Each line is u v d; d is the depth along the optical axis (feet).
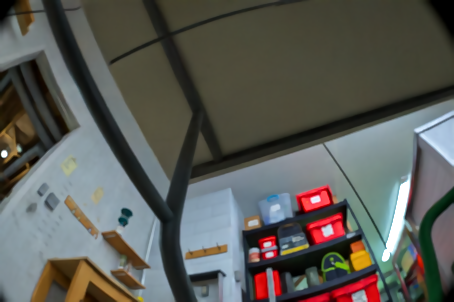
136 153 8.785
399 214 10.542
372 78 1.633
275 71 1.663
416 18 1.247
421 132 2.661
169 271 0.714
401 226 11.585
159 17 1.379
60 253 4.432
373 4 1.275
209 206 9.141
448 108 7.226
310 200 8.134
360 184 9.603
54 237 4.442
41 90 6.694
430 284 0.482
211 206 9.087
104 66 6.923
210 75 1.688
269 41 1.540
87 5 1.313
